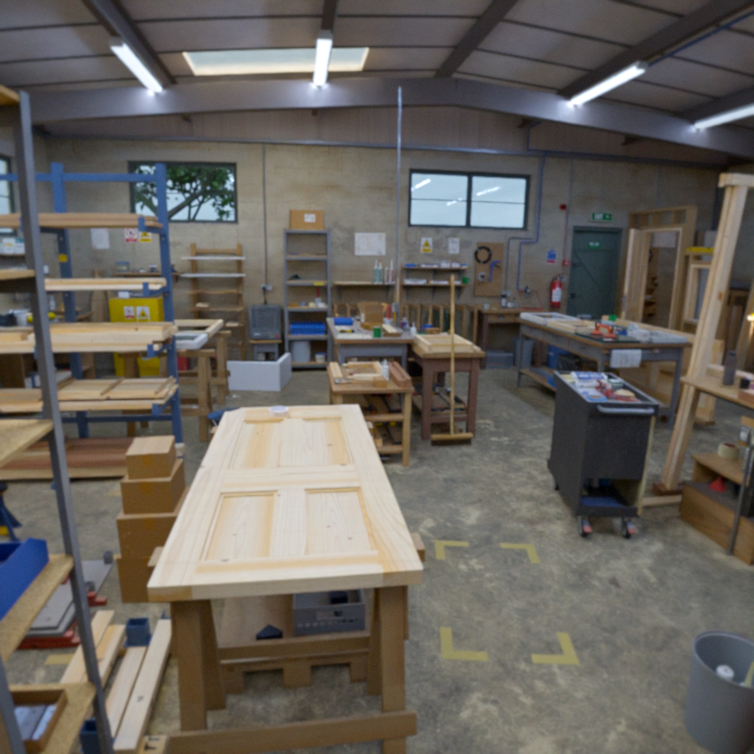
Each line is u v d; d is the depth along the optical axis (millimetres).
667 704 1831
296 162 6853
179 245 6863
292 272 7164
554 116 5690
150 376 6718
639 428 2829
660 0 3837
